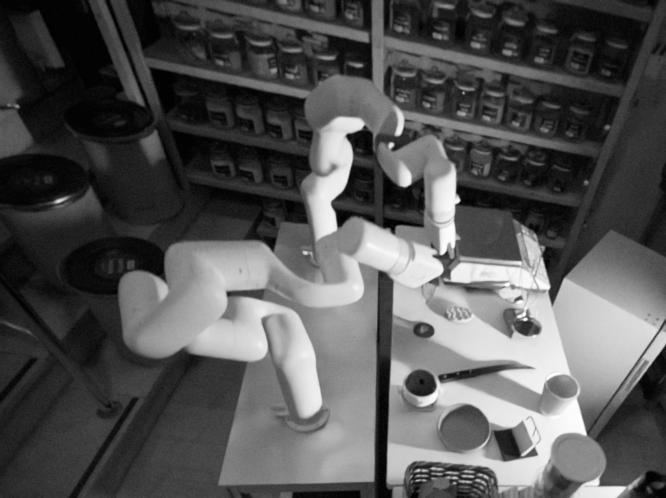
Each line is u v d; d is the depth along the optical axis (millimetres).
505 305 1559
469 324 1472
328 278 849
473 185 2332
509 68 1917
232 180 2416
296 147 2226
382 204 2419
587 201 2346
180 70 1985
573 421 1302
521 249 1600
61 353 1488
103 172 1987
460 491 1082
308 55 2091
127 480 1807
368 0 1985
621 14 1757
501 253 1507
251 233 2674
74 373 1562
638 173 2555
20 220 1587
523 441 1193
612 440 2343
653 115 2316
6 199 1522
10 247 1786
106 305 1651
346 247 824
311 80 2099
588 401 1997
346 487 1177
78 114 1931
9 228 1633
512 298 1507
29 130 2091
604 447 2307
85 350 1879
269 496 1866
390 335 2525
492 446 1205
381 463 2043
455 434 1199
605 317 1672
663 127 2359
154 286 768
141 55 1931
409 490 1017
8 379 1592
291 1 1794
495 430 1223
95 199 1744
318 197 1404
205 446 1949
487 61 1901
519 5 1973
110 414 1764
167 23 2067
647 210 2729
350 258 864
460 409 1228
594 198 2685
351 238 816
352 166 2576
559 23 2016
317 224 1489
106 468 1668
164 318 711
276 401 1258
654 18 1744
